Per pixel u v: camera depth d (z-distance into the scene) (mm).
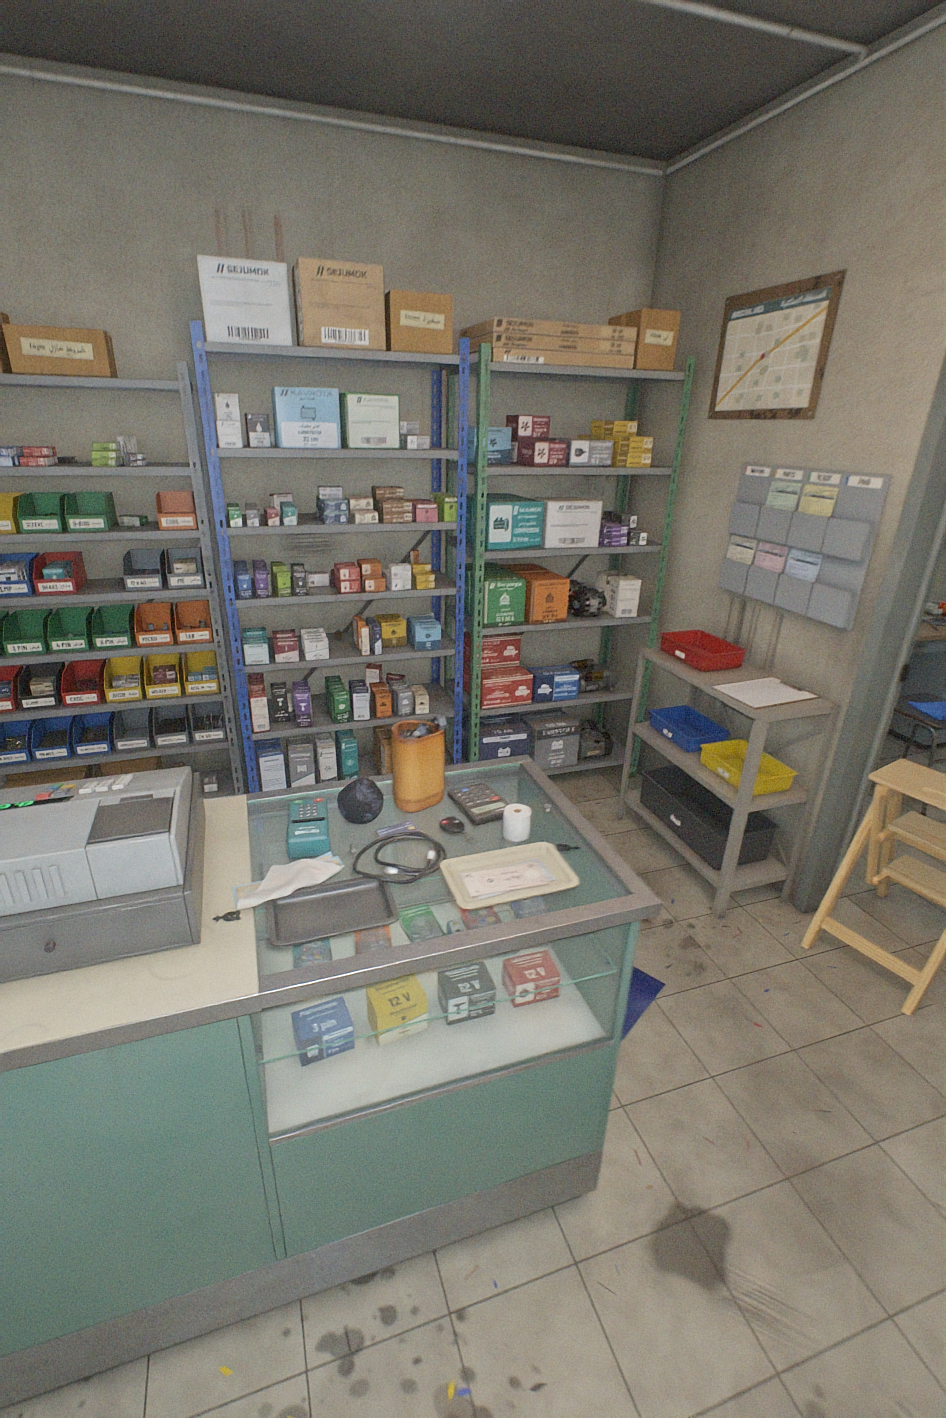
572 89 2274
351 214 2586
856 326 2113
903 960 2387
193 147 2361
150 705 2777
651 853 2954
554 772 3413
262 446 2540
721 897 2534
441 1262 1498
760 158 2396
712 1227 1575
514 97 2339
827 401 2244
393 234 2656
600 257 2938
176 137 2336
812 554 2363
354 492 2994
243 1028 1050
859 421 2140
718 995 2221
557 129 2584
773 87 2230
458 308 2836
